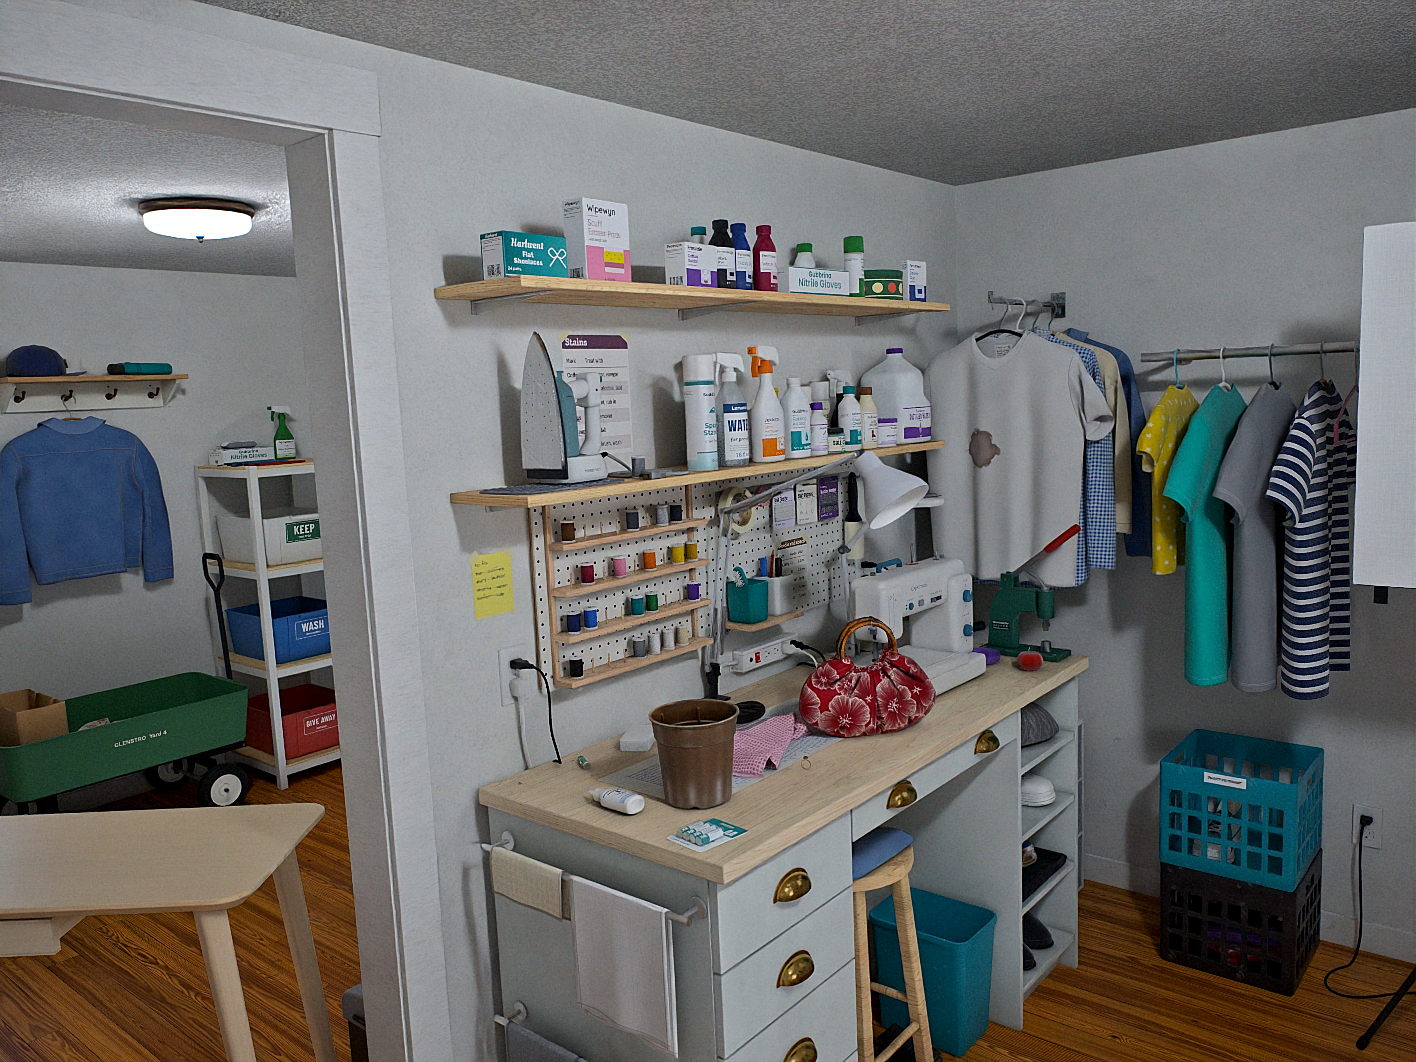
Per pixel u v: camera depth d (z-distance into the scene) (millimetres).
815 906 1914
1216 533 2584
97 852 2126
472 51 1885
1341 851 2946
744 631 2691
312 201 1813
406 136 1884
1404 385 2072
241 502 4869
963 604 2619
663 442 2429
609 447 2298
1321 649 2483
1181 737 3183
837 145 2757
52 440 4180
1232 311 2949
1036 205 3257
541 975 2012
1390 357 2081
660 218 2386
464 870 2058
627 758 2176
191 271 4639
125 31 1509
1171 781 2850
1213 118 2646
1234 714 3079
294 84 1702
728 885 1718
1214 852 2835
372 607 1863
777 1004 1838
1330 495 2549
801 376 2825
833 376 2834
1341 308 2784
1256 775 3020
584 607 2200
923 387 3096
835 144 2745
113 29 1497
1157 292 3067
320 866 3776
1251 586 2519
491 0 1649
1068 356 2825
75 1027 2846
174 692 4620
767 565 2714
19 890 1970
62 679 4338
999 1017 2673
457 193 1971
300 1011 2873
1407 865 2849
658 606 2401
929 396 3087
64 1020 2881
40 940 1939
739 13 1755
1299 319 2848
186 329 4646
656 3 1693
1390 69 2272
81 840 2190
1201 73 2237
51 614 4296
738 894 1739
